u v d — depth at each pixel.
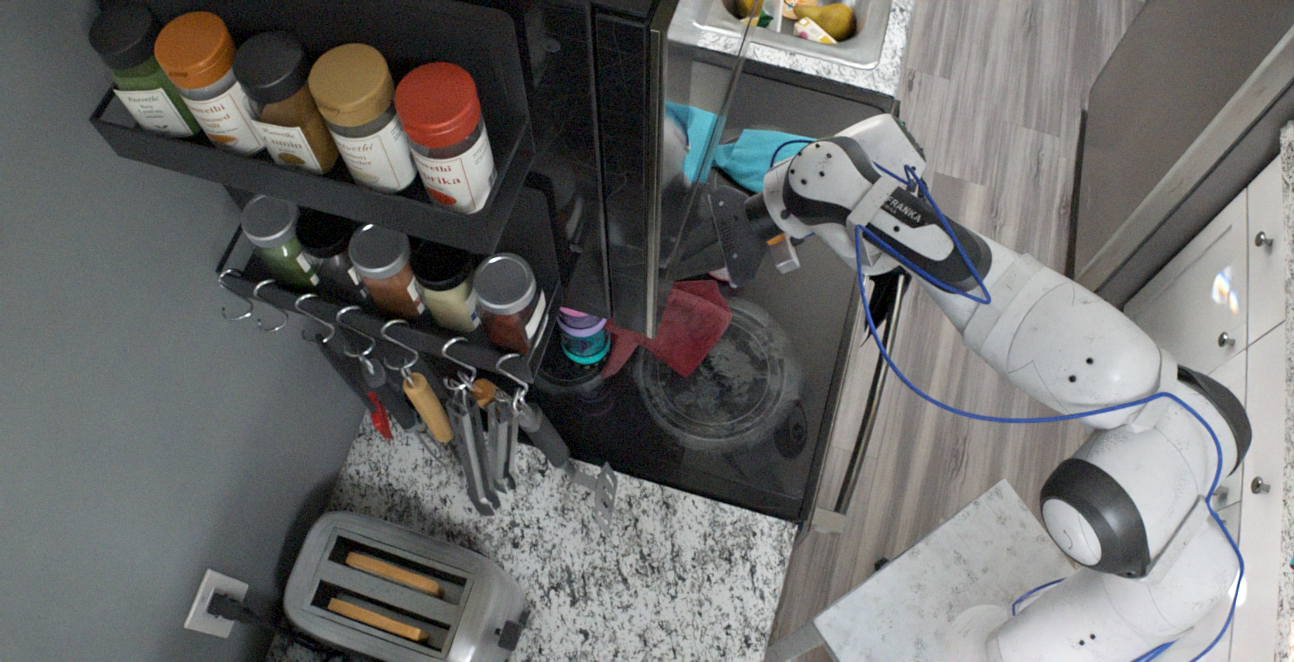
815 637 1.387
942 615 1.353
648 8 0.480
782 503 1.296
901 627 1.347
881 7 1.664
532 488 1.304
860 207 0.894
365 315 0.766
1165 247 2.080
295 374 1.099
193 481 0.926
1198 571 0.760
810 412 1.352
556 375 1.371
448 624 1.045
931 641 1.338
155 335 0.801
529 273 0.715
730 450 1.328
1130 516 0.727
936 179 2.595
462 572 1.069
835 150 0.935
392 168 0.570
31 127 0.589
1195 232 1.995
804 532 1.354
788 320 1.410
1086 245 2.314
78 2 0.598
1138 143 2.091
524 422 0.838
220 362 0.923
